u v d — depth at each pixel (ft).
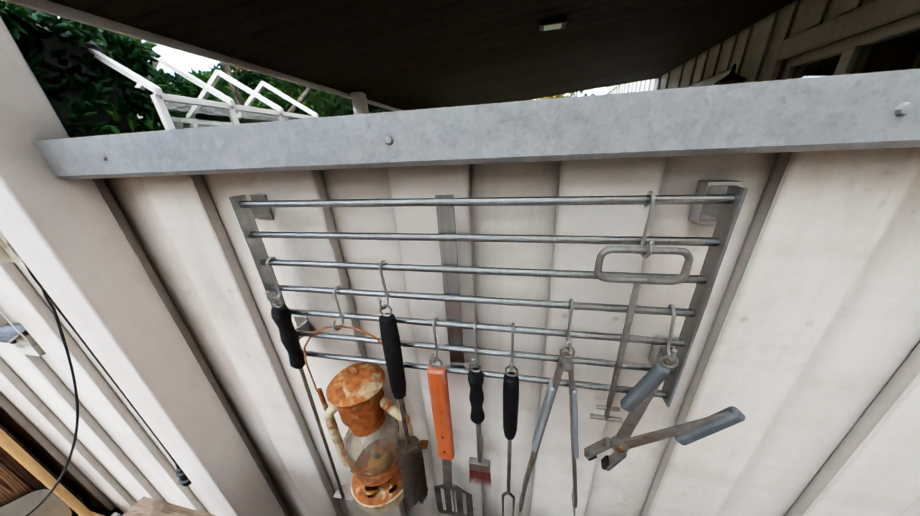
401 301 1.635
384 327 1.315
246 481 2.594
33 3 3.614
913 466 1.343
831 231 1.020
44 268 1.547
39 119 1.420
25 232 1.449
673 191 1.129
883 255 1.078
